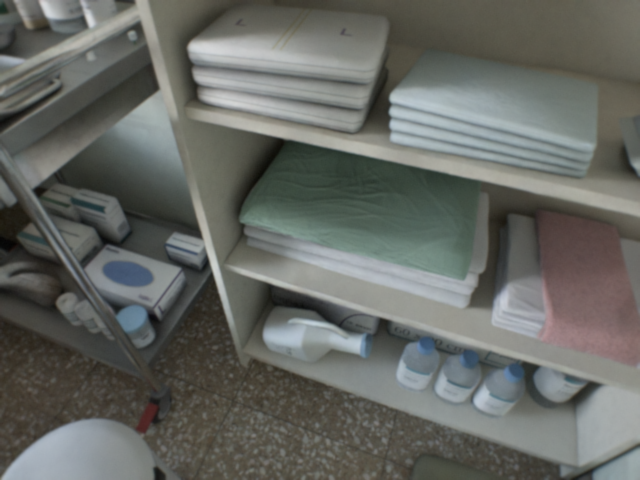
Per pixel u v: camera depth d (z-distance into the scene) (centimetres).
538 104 44.7
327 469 92.8
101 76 58.8
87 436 62.1
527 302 65.7
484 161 46.7
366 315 98.1
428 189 75.1
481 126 44.1
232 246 81.9
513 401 83.7
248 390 105.5
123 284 99.7
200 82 51.4
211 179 67.4
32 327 99.1
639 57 58.6
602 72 61.8
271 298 112.1
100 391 104.9
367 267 73.9
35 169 57.9
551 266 68.8
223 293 85.3
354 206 72.0
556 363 65.5
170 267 103.5
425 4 64.0
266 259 80.5
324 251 75.3
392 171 78.4
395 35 68.9
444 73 49.7
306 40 48.0
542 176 44.9
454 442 96.8
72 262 59.9
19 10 73.9
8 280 108.8
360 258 73.7
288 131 51.8
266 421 100.1
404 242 66.1
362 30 50.2
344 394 104.9
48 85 57.1
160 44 47.8
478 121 43.6
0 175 47.3
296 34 49.3
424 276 71.1
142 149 115.5
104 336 97.6
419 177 77.3
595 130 41.5
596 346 60.2
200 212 68.2
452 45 66.9
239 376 108.1
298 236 69.6
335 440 97.1
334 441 97.0
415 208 71.6
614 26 57.2
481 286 76.1
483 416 92.4
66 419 99.9
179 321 99.2
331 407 102.6
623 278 67.6
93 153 125.0
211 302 124.2
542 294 66.7
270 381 107.2
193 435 97.7
